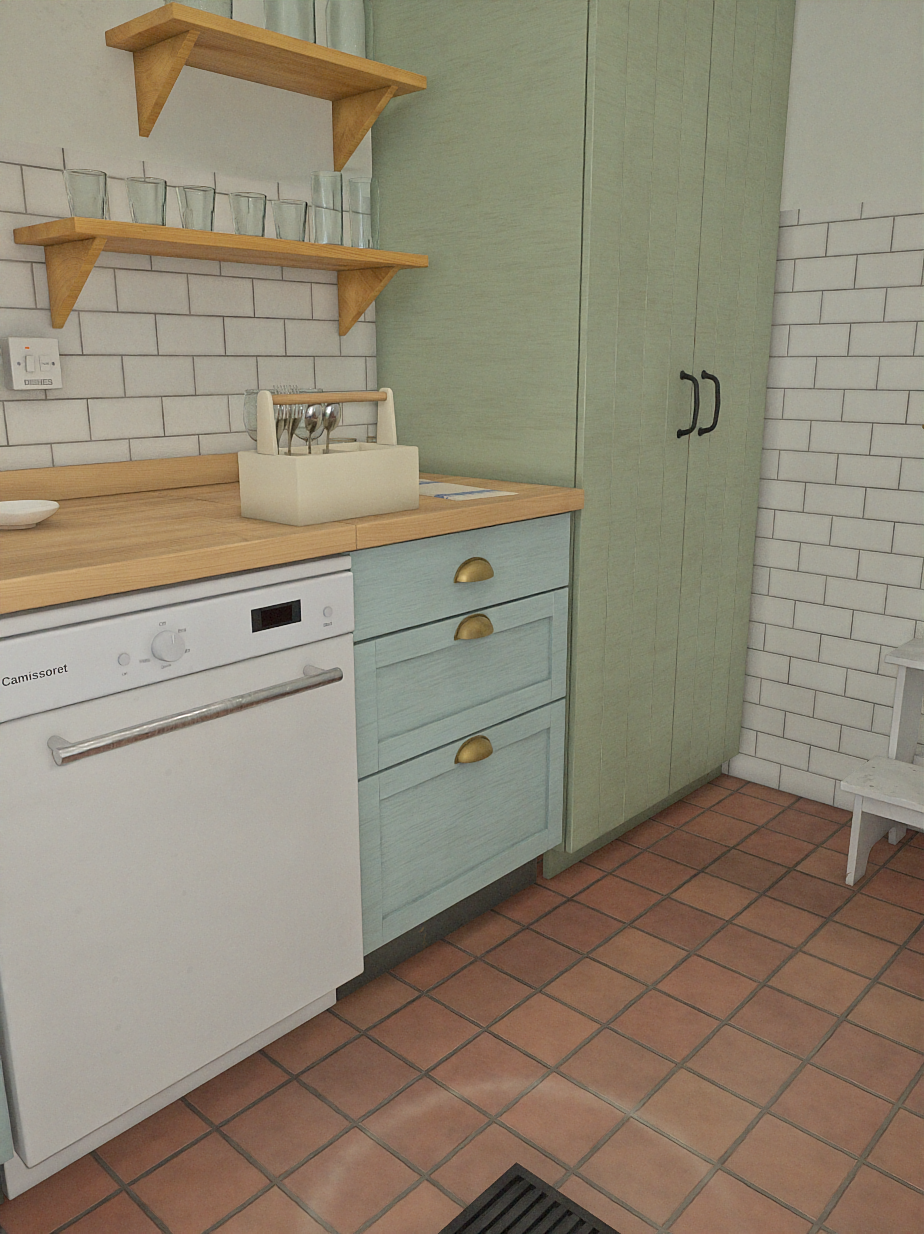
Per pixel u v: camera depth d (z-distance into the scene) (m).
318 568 1.496
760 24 2.172
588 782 2.191
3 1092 1.278
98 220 1.548
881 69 2.204
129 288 1.833
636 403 2.071
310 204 2.096
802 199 2.374
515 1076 1.630
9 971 1.236
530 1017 1.776
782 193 2.403
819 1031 1.739
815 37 2.284
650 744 2.368
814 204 2.357
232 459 2.039
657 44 1.912
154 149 1.822
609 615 2.136
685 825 2.513
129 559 1.250
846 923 2.073
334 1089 1.601
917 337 2.259
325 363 2.198
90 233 1.543
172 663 1.329
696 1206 1.378
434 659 1.761
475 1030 1.742
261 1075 1.632
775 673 2.660
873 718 2.500
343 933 1.673
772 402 2.521
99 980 1.335
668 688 2.385
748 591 2.615
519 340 2.014
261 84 1.961
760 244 2.342
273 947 1.560
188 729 1.371
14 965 1.240
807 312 2.417
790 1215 1.364
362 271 2.119
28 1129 1.294
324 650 1.531
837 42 2.255
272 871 1.531
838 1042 1.711
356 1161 1.456
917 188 2.201
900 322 2.278
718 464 2.376
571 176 1.858
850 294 2.341
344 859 1.644
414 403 2.248
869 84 2.226
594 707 2.155
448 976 1.895
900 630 2.412
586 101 1.814
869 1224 1.349
